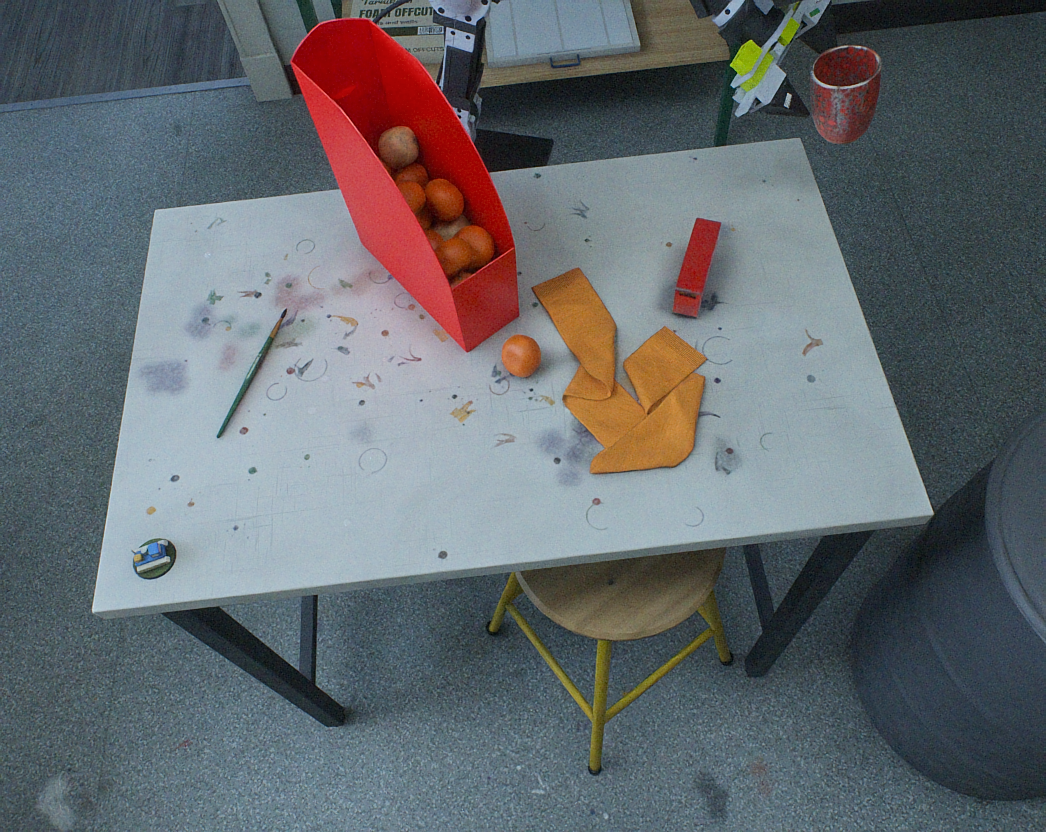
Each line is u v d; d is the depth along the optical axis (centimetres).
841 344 108.7
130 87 275.6
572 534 97.9
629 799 166.5
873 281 224.1
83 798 171.4
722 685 176.1
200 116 267.4
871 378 106.0
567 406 105.9
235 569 97.8
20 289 236.7
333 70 100.5
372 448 104.6
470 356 110.5
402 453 104.1
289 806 168.9
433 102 96.0
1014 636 113.9
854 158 245.5
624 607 120.1
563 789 168.0
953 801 163.6
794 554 189.0
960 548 124.0
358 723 175.9
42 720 179.3
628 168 125.2
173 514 101.6
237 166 255.9
